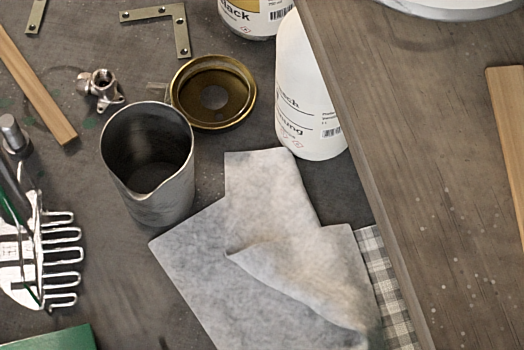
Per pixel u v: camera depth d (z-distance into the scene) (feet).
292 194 3.279
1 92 3.508
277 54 2.959
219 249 3.230
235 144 3.411
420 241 1.569
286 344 3.088
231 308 3.141
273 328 3.111
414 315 1.546
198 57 3.510
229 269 3.199
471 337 1.497
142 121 3.131
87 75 3.449
